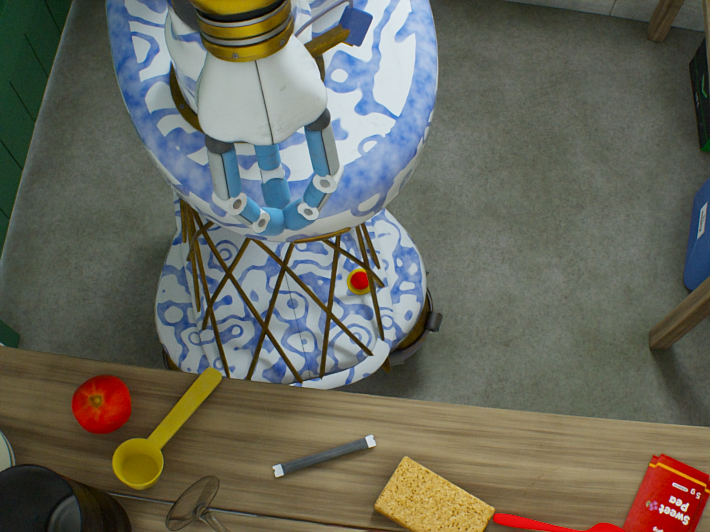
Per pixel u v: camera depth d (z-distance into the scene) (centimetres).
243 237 166.4
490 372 185.8
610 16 214.3
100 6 213.2
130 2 97.2
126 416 95.0
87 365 100.5
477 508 93.3
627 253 194.5
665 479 96.8
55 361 100.6
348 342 160.4
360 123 92.6
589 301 190.9
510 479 97.2
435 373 185.6
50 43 201.3
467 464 97.7
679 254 194.7
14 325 187.3
